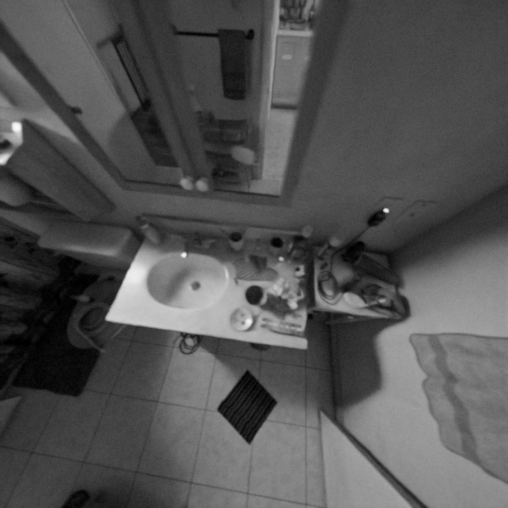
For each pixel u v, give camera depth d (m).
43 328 1.387
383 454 0.813
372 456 0.877
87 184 0.710
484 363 0.450
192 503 1.057
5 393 1.281
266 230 0.854
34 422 1.215
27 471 1.110
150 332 1.479
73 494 1.054
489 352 0.441
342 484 0.909
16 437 1.180
